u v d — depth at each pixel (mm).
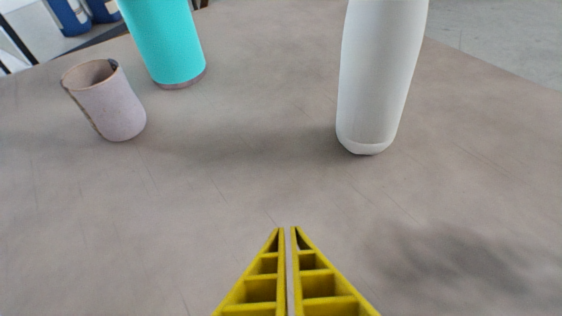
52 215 337
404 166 342
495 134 362
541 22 2041
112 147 402
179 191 344
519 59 1789
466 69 450
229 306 77
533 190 308
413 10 229
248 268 95
